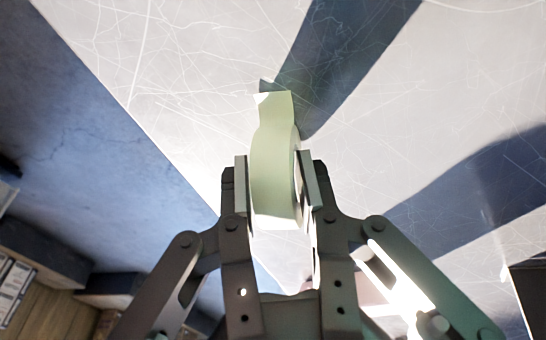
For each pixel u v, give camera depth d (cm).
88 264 330.3
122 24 15.0
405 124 17.7
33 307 316.2
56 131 179.6
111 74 17.4
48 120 173.3
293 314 11.3
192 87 17.4
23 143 191.6
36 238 286.6
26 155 200.7
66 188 226.0
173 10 14.2
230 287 11.4
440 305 11.1
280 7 13.6
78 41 16.0
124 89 18.1
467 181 20.7
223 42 15.2
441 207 23.1
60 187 225.9
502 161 19.0
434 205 23.0
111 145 183.5
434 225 25.0
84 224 267.5
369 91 16.3
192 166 22.8
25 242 277.8
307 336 10.8
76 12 14.8
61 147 190.3
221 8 13.9
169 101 18.4
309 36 14.4
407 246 12.7
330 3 13.3
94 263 337.2
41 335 319.4
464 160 19.3
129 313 11.5
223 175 16.3
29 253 279.5
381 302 29.6
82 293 350.1
